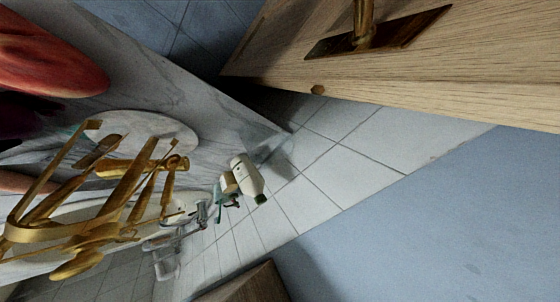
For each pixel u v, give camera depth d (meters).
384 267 0.171
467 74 0.069
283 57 0.232
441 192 0.159
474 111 0.078
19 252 0.266
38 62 0.087
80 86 0.109
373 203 0.200
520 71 0.058
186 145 0.248
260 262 0.308
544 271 0.109
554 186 0.117
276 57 0.254
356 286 0.183
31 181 0.170
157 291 0.693
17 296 0.527
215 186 0.427
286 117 0.414
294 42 0.226
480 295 0.123
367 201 0.206
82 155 0.188
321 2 0.213
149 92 0.170
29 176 0.171
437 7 0.087
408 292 0.152
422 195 0.169
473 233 0.136
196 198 0.434
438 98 0.084
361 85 0.116
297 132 0.358
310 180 0.282
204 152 0.301
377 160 0.210
